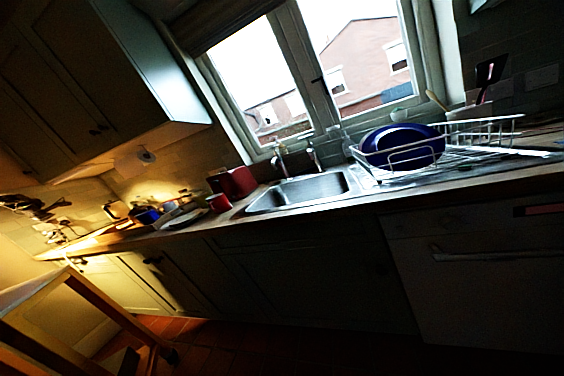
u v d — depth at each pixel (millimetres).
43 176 1134
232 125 1117
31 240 1068
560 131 467
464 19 624
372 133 535
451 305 516
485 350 623
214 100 1035
